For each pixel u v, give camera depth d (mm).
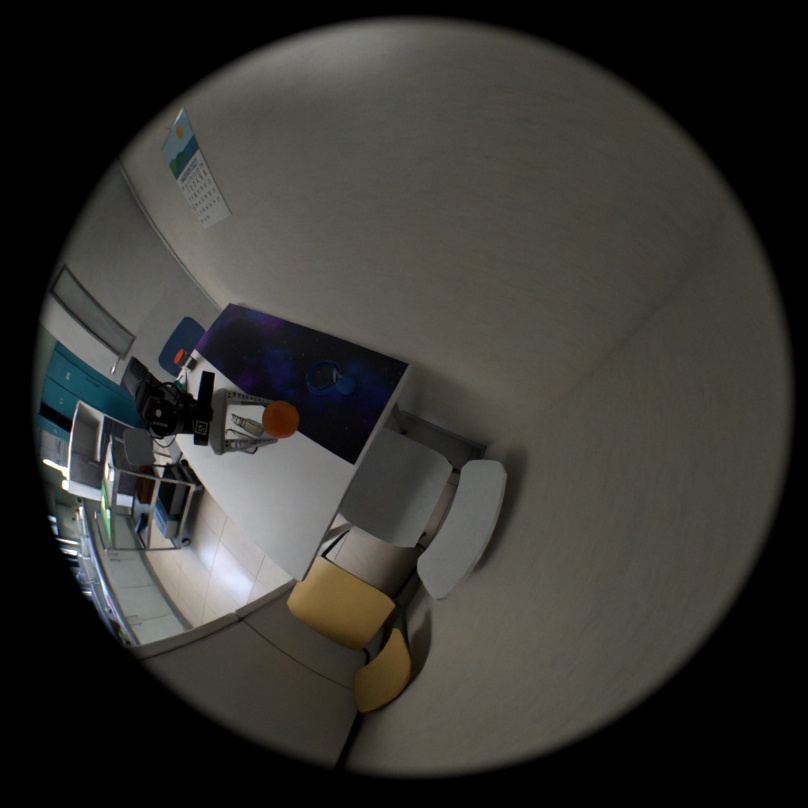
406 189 224
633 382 219
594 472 251
